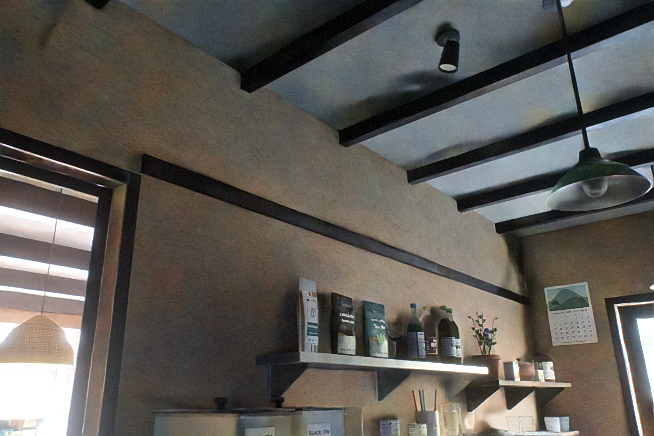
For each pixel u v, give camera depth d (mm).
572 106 2257
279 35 1786
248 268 1790
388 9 1578
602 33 1738
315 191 2181
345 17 1676
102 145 1464
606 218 3688
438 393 2595
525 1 1654
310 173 2182
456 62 1746
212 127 1807
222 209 1758
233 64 1934
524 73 1902
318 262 2092
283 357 1647
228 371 1628
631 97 2197
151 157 1565
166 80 1695
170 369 1473
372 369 2091
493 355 2746
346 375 2070
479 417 2881
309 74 2002
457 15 1708
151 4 1637
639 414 3342
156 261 1516
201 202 1695
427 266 2771
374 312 2120
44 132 1344
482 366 2749
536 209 3485
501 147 2532
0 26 1317
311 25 1741
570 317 3704
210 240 1688
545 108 2268
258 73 1908
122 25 1608
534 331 3842
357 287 2261
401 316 2487
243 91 1972
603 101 2223
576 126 2323
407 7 1571
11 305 6090
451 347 2483
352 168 2443
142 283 1465
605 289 3607
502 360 3302
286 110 2151
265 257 1866
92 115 1461
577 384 3576
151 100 1630
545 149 2644
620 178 1441
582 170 1354
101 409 1291
